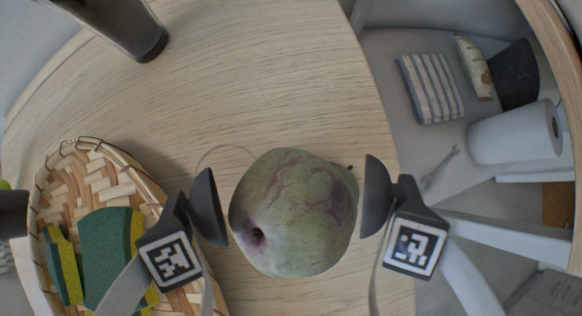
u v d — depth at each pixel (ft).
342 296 0.498
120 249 0.379
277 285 0.503
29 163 0.541
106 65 0.556
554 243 0.203
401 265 0.199
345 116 0.529
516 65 0.939
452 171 1.256
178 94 0.540
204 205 0.258
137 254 0.180
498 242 0.436
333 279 0.502
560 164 1.226
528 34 1.066
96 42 0.568
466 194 2.906
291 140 0.526
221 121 0.532
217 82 0.540
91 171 0.514
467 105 1.289
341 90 0.533
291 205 0.286
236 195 0.334
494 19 1.030
